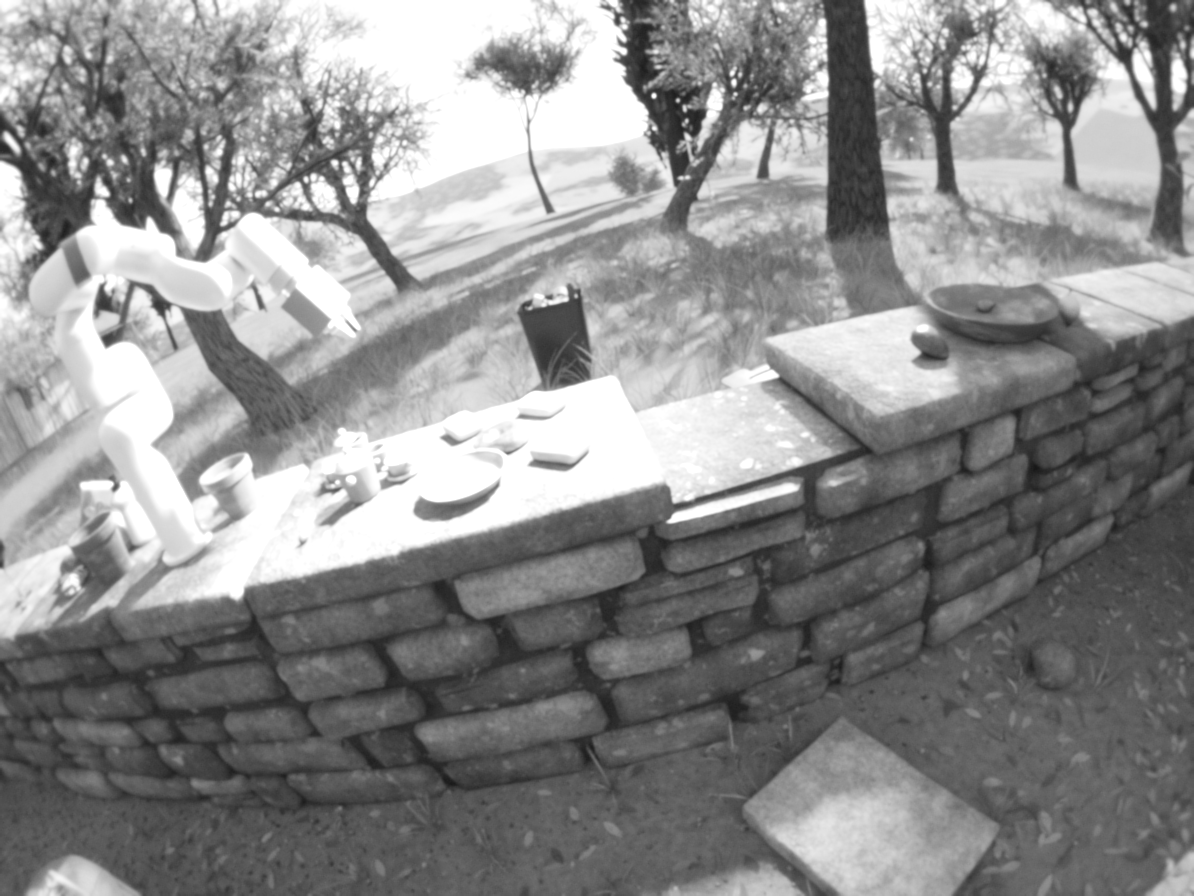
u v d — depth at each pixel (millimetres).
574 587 815
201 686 844
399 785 1044
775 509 835
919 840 701
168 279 638
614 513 760
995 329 864
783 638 981
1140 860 467
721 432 987
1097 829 580
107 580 802
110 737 886
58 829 869
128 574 834
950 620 1083
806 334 1126
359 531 801
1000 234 4604
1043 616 1076
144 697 851
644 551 861
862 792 828
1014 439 905
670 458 946
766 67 5902
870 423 789
